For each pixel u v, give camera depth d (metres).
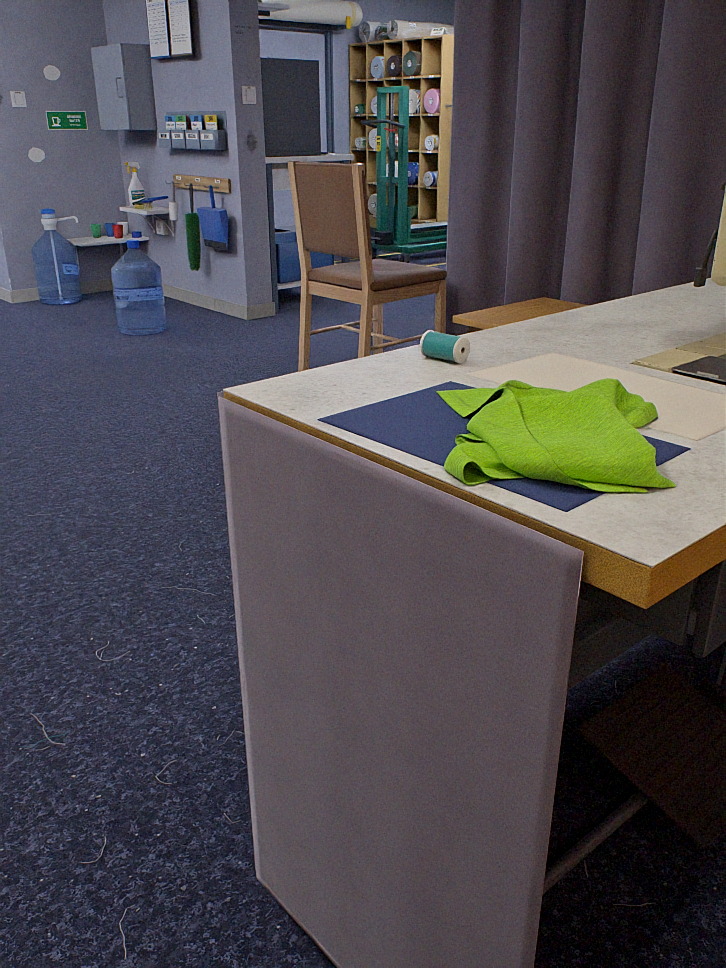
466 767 0.779
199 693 1.702
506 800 0.746
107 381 3.746
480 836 0.792
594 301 3.189
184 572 2.158
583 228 3.084
